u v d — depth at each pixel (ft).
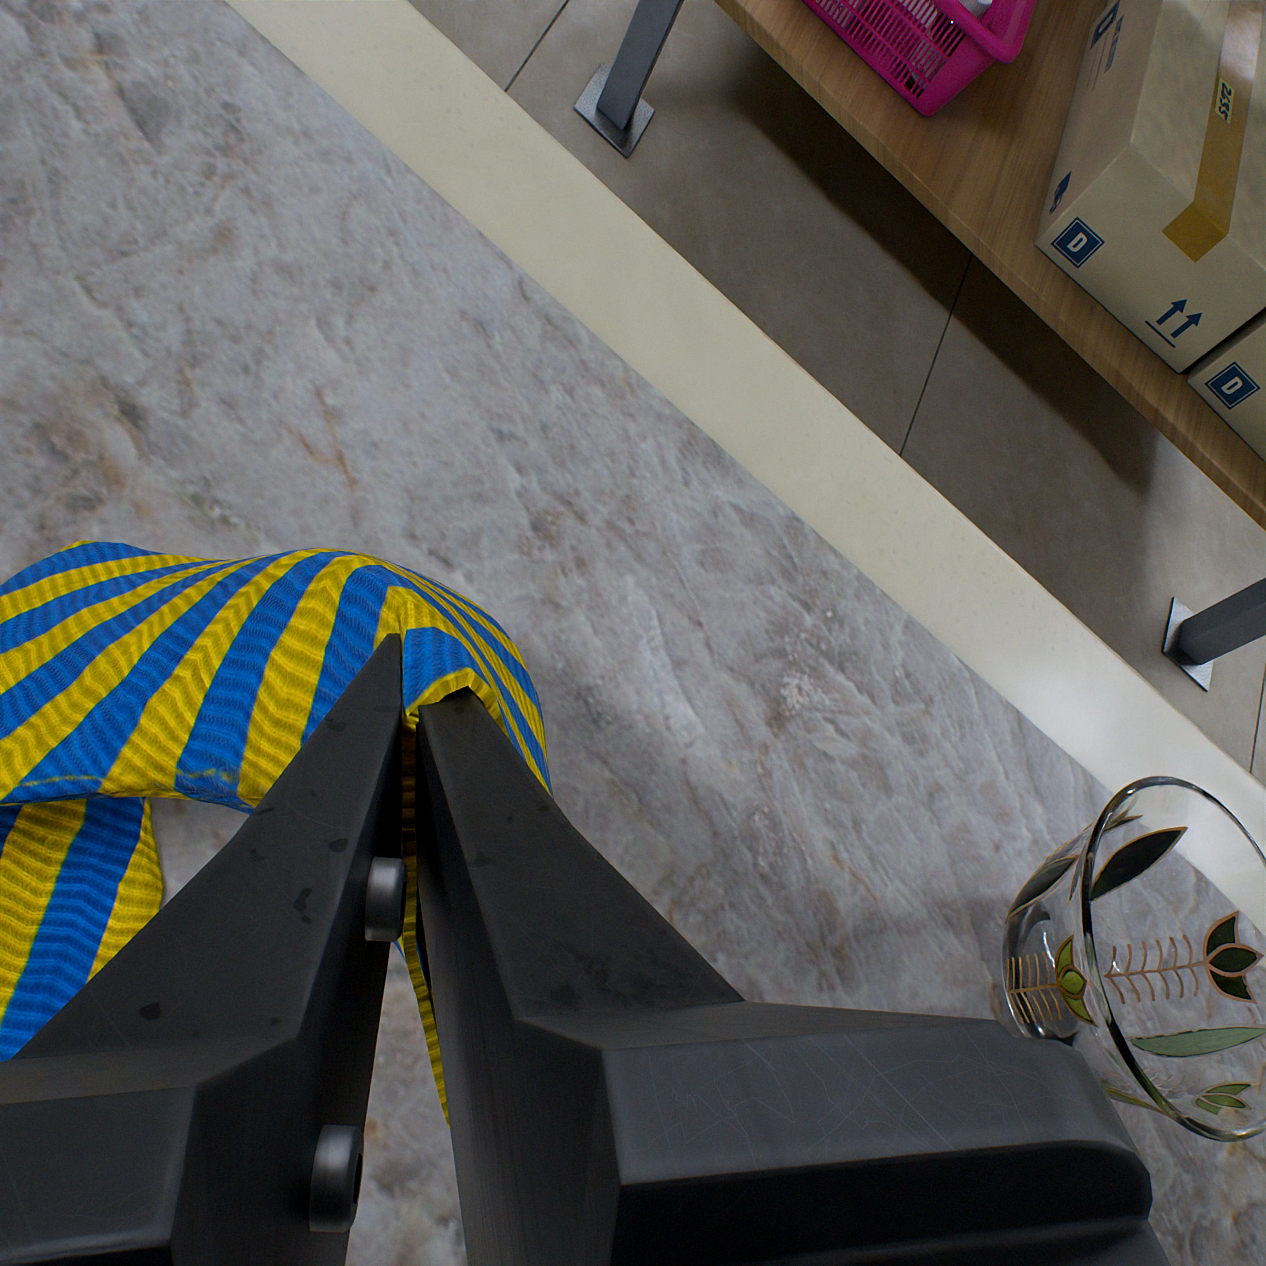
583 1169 0.189
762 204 4.575
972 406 4.744
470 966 0.289
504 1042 0.250
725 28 4.785
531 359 0.924
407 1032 0.731
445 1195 0.712
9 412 0.742
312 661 0.451
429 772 0.339
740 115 4.671
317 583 0.465
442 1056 0.352
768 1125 0.167
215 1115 0.172
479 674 0.372
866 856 0.918
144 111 0.844
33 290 0.771
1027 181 4.149
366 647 0.424
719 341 1.029
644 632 0.893
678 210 4.375
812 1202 0.167
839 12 3.863
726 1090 0.170
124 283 0.799
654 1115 0.166
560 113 4.267
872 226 4.811
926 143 3.973
